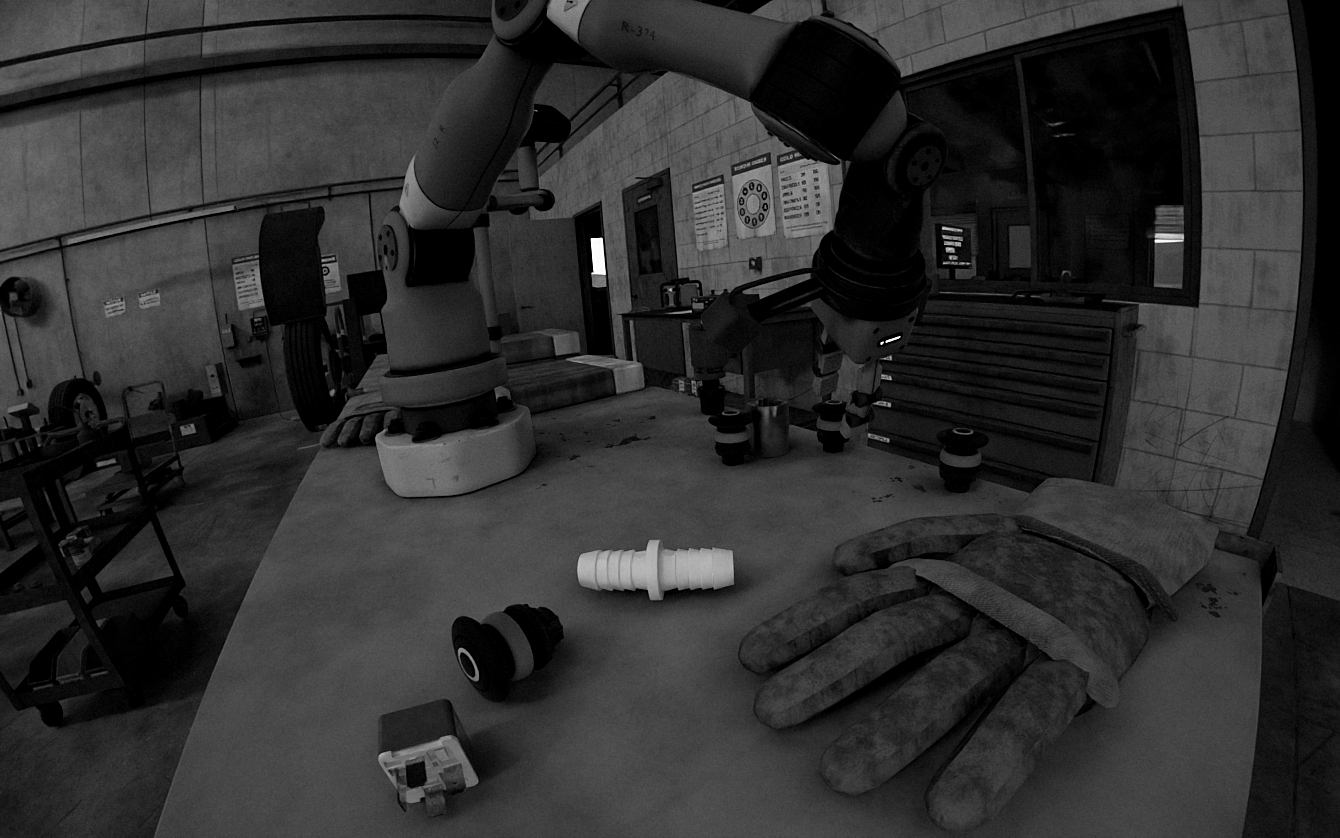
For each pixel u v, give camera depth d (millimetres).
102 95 3503
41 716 683
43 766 588
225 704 140
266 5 4482
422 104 6221
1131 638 133
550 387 623
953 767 101
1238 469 1109
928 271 2876
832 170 2512
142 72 3670
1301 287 842
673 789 125
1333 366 1942
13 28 2380
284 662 172
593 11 195
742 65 173
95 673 832
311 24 4948
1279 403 964
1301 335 868
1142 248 4402
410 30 5781
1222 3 773
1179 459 1307
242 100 4730
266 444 4202
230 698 144
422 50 5838
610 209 4974
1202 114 974
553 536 299
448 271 379
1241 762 77
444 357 369
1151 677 122
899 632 148
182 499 2720
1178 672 119
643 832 111
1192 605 147
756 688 166
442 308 373
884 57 147
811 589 224
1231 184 966
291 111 5182
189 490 2911
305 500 368
